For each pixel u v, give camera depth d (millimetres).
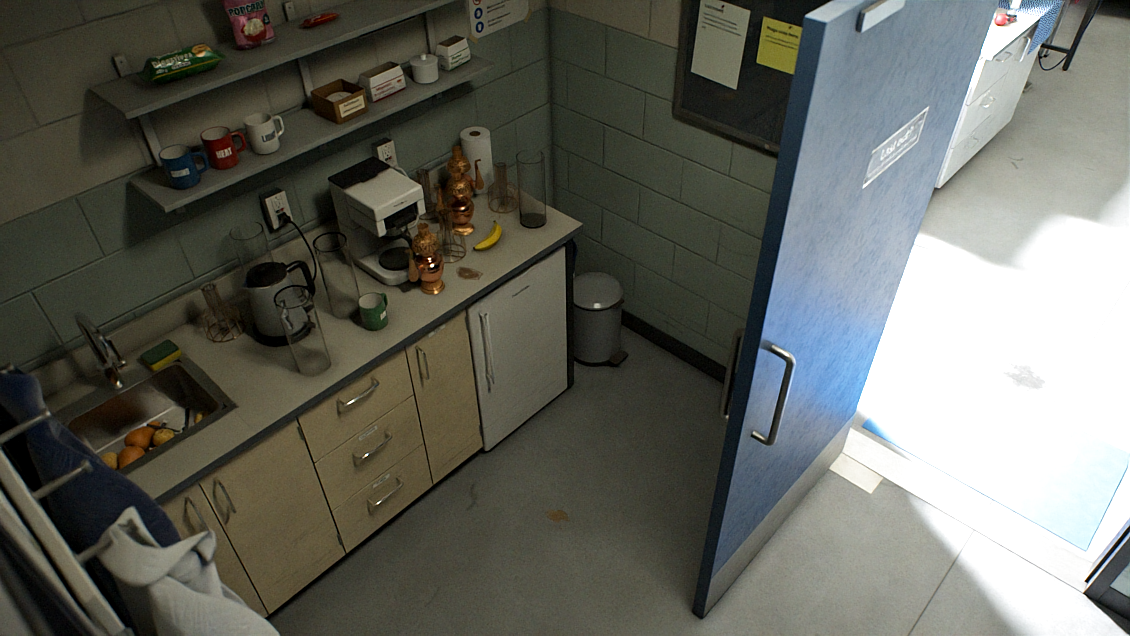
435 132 2973
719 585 2656
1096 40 6294
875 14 1439
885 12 1469
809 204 1660
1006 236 4340
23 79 1908
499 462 3217
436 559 2889
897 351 3675
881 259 2303
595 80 3140
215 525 2261
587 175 3462
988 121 4672
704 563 2500
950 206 4564
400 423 2686
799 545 2917
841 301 2187
